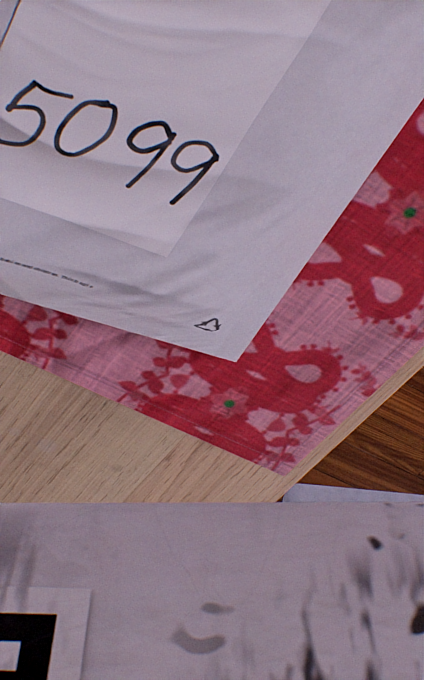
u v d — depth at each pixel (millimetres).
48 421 580
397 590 52
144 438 590
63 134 402
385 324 531
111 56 380
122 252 449
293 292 516
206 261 458
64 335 535
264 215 442
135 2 367
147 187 424
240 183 429
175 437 589
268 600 51
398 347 541
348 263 504
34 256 447
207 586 52
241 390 562
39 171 414
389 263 504
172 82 391
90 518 56
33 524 56
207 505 58
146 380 557
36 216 432
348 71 396
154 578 52
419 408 1835
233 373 554
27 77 383
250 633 50
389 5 380
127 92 392
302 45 385
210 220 441
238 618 51
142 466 606
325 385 560
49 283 469
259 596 52
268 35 381
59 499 626
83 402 570
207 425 581
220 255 456
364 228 490
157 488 620
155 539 55
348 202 471
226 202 435
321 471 1948
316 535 55
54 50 376
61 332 533
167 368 551
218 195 432
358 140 434
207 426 582
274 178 429
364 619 51
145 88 392
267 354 544
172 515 57
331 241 495
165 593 52
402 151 461
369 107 416
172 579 52
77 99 392
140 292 466
